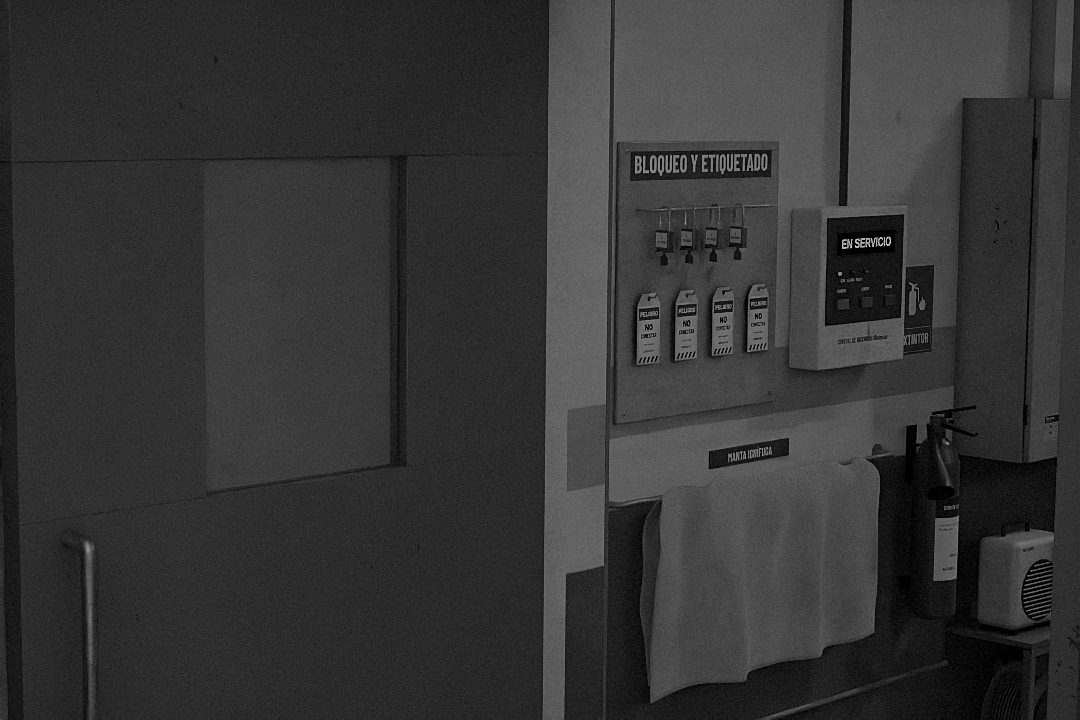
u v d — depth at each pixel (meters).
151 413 3.066
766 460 4.754
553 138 3.679
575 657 3.841
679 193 4.443
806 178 4.764
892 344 4.912
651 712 4.550
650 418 4.442
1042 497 5.610
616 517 4.412
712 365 4.570
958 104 5.166
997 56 5.268
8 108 2.861
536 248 3.597
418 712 3.499
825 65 4.776
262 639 3.251
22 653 2.948
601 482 3.848
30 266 2.901
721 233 4.470
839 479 4.818
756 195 4.624
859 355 4.824
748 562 4.625
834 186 4.840
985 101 5.132
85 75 2.935
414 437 3.437
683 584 4.499
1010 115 5.086
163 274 3.059
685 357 4.484
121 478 3.039
